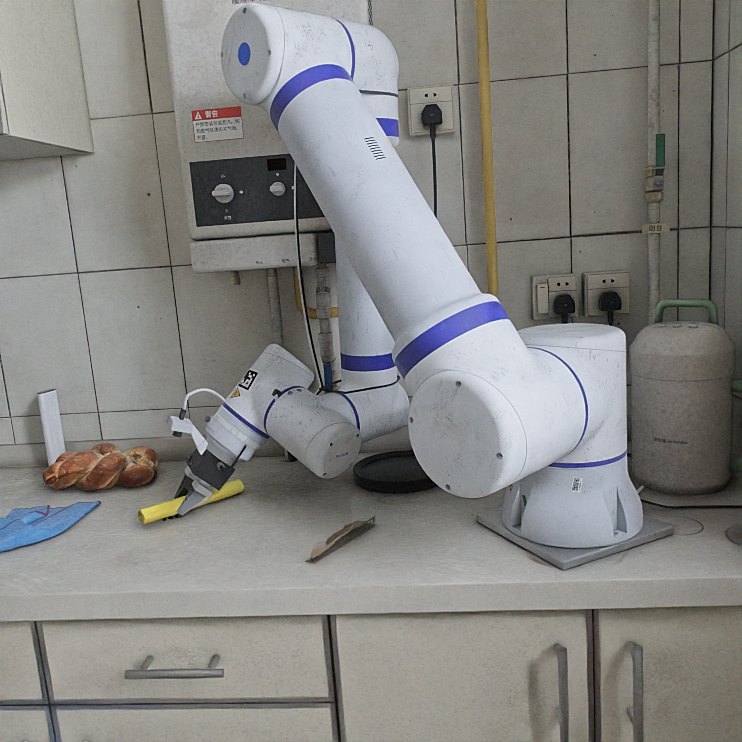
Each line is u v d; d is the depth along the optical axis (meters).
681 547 0.997
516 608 0.943
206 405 1.562
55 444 1.539
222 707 1.032
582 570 0.954
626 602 0.927
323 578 0.986
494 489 0.846
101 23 1.430
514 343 0.894
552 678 0.979
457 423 0.858
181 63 1.286
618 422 0.993
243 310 1.514
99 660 1.037
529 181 1.414
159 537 1.166
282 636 1.003
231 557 1.072
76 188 1.497
